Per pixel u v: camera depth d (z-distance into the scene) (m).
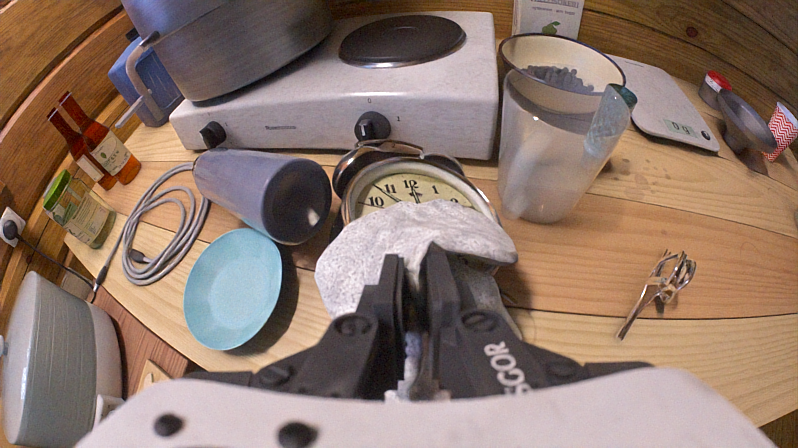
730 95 0.220
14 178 0.216
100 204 0.307
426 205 0.168
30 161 0.256
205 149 0.384
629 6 0.289
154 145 0.450
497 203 0.247
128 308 0.241
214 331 0.207
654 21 0.284
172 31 0.198
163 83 0.447
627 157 0.253
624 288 0.182
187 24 0.198
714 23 0.205
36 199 0.288
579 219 0.224
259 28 0.243
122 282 0.264
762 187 0.182
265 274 0.237
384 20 0.336
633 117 0.265
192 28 0.207
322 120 0.277
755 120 0.191
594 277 0.193
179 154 0.398
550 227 0.225
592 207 0.228
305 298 0.224
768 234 0.149
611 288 0.185
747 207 0.178
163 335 0.217
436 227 0.130
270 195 0.174
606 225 0.215
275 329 0.212
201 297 0.227
